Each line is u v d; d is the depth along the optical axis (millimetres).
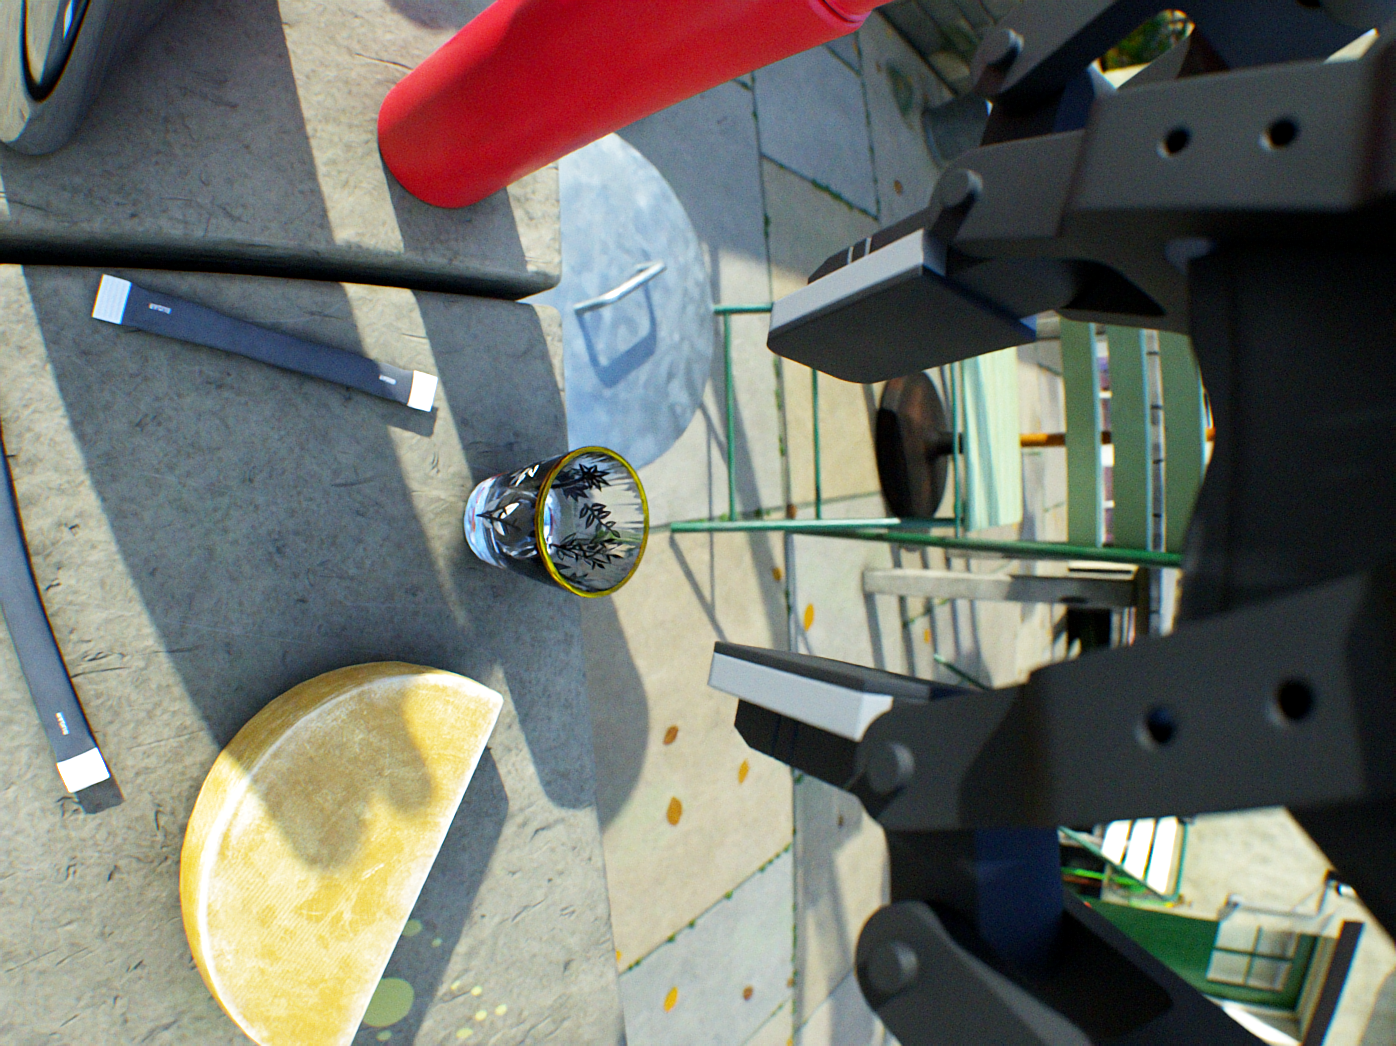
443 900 240
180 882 161
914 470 1847
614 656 1090
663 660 1178
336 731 184
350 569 217
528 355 271
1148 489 699
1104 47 60
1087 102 68
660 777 1175
